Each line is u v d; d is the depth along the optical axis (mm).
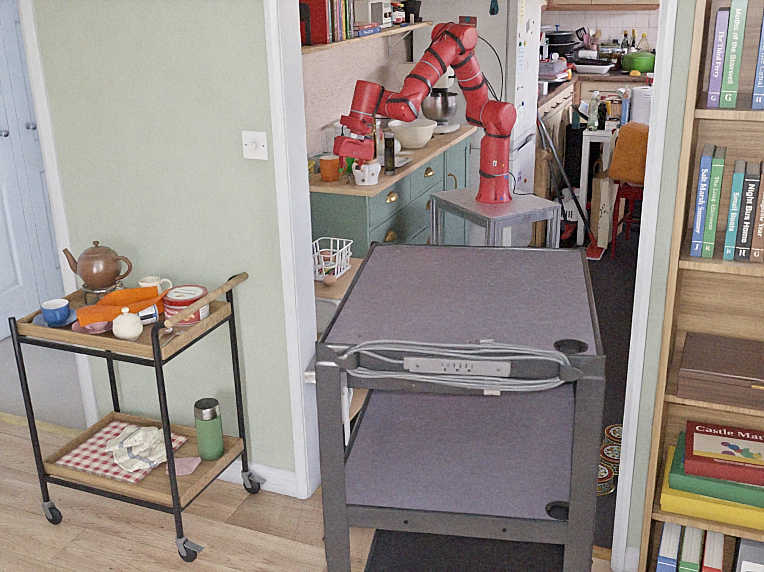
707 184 1918
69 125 2884
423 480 1941
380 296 1963
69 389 3848
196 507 2994
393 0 4641
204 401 2884
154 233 2900
